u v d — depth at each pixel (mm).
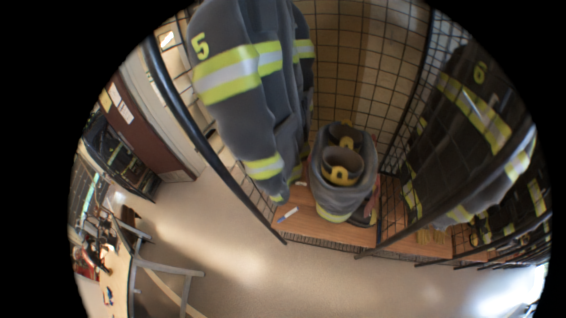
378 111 529
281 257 1118
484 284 774
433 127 316
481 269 810
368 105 517
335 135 522
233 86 139
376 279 1012
